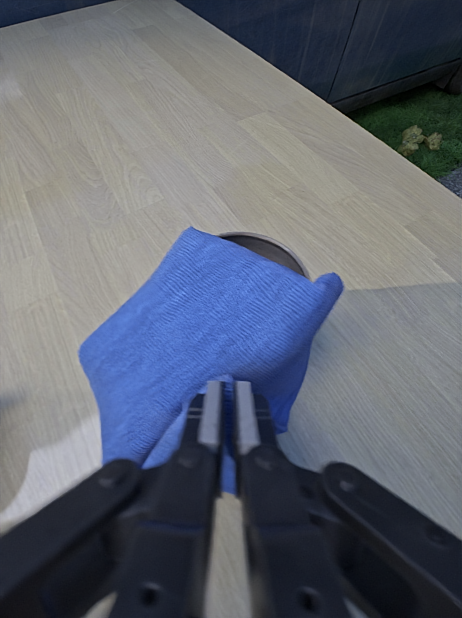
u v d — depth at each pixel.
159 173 0.351
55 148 0.379
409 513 0.052
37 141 0.388
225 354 0.125
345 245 0.295
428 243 0.295
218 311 0.131
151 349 0.137
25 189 0.342
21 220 0.318
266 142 0.378
